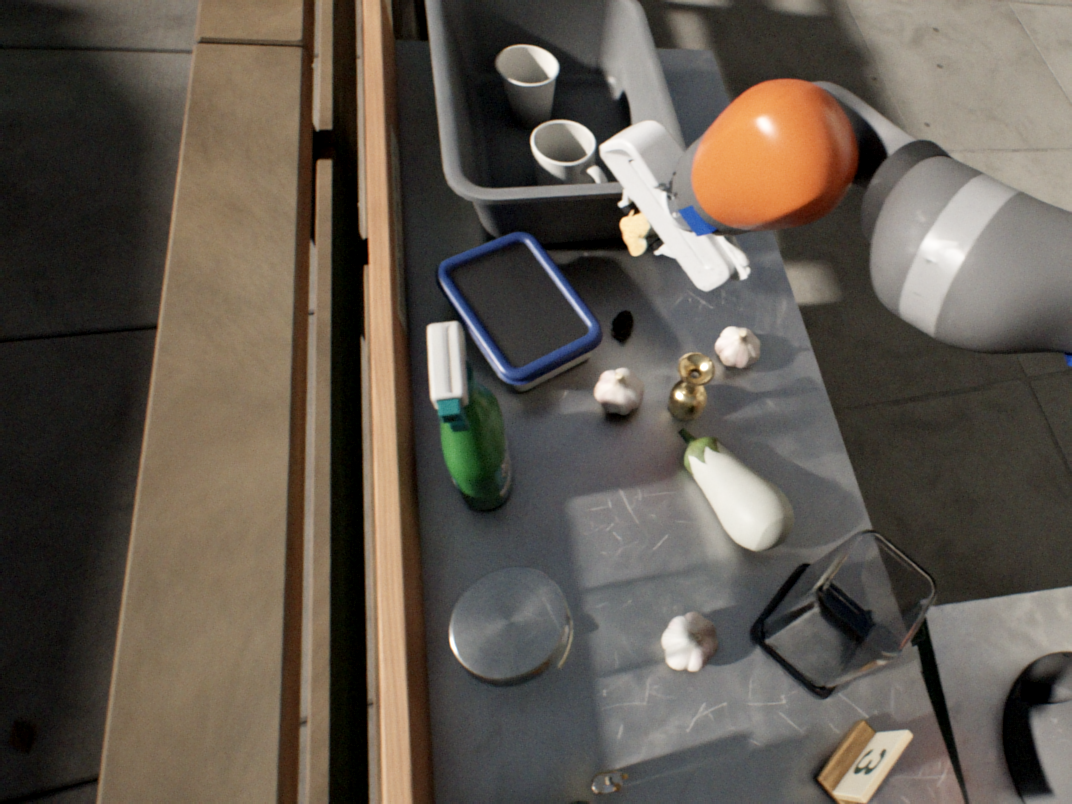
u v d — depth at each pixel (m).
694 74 1.189
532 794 0.644
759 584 0.796
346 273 0.992
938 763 0.753
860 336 2.083
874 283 0.572
